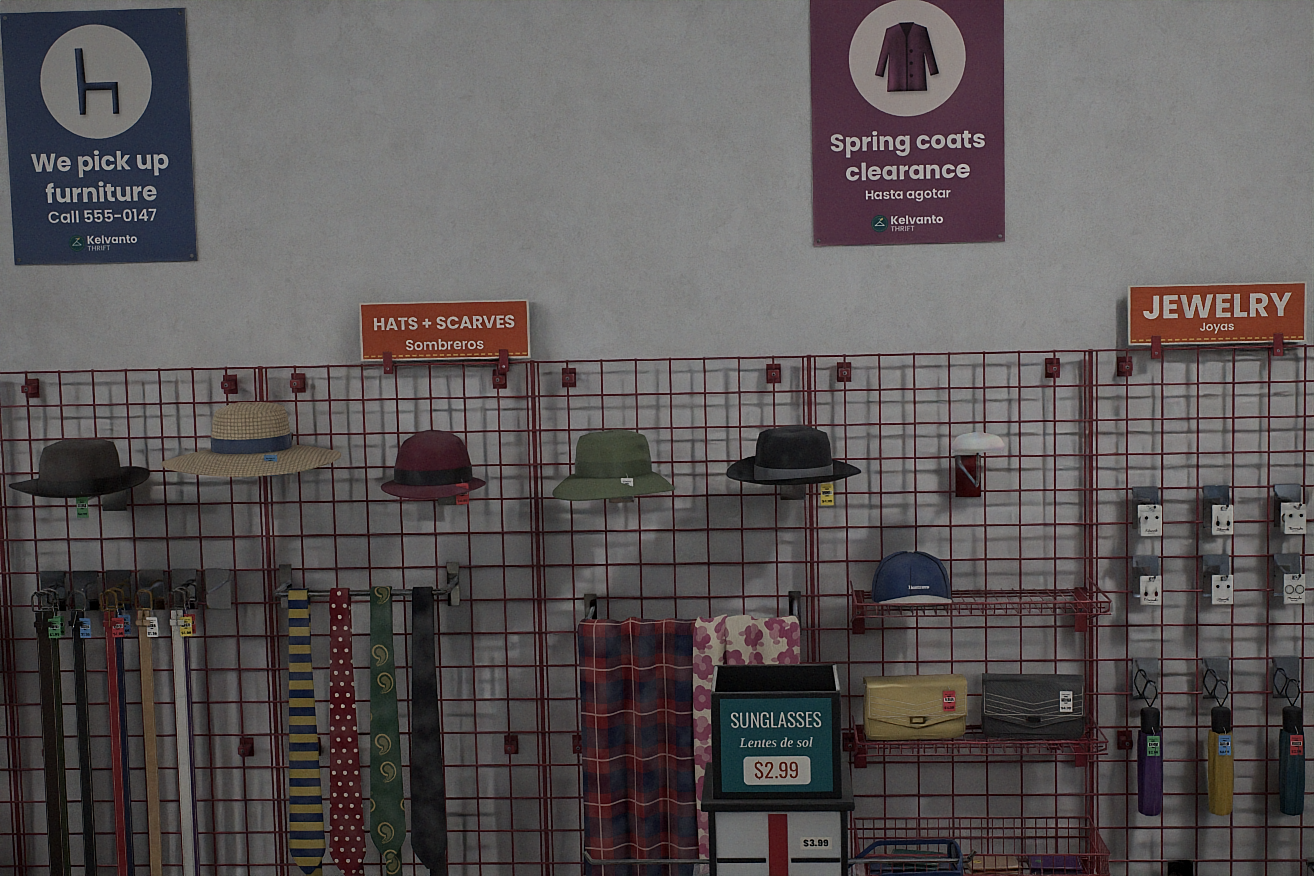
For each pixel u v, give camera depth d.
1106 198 4.116
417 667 4.146
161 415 4.252
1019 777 4.253
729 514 4.232
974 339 4.163
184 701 4.239
